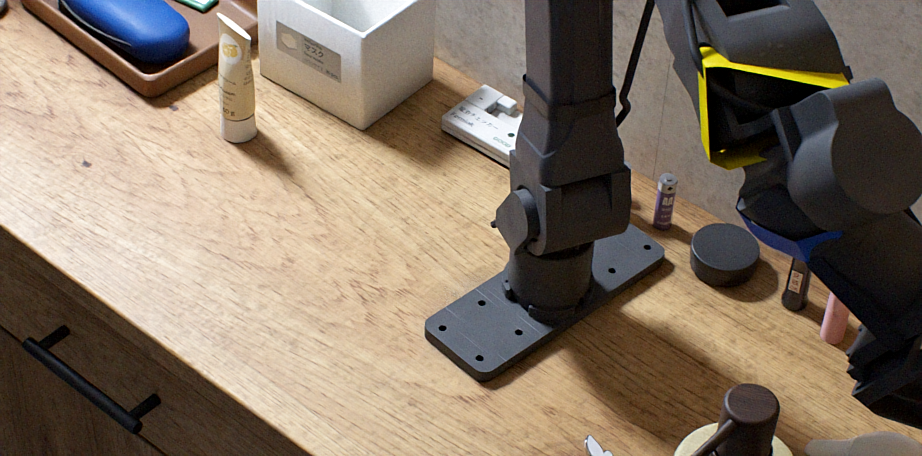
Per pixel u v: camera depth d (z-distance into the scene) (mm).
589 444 1316
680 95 1476
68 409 1619
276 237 1482
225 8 1687
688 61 1027
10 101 1593
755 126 1000
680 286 1458
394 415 1353
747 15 1017
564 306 1410
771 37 1006
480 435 1342
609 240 1477
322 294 1439
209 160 1546
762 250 1491
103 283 1438
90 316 1490
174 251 1467
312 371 1381
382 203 1515
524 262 1388
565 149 1292
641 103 1511
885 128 940
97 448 1620
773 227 1011
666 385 1383
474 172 1546
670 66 1467
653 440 1344
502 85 1617
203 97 1604
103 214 1494
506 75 1606
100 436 1601
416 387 1373
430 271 1461
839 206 941
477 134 1555
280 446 1350
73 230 1480
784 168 980
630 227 1489
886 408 1051
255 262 1461
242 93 1526
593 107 1281
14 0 1698
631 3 1460
